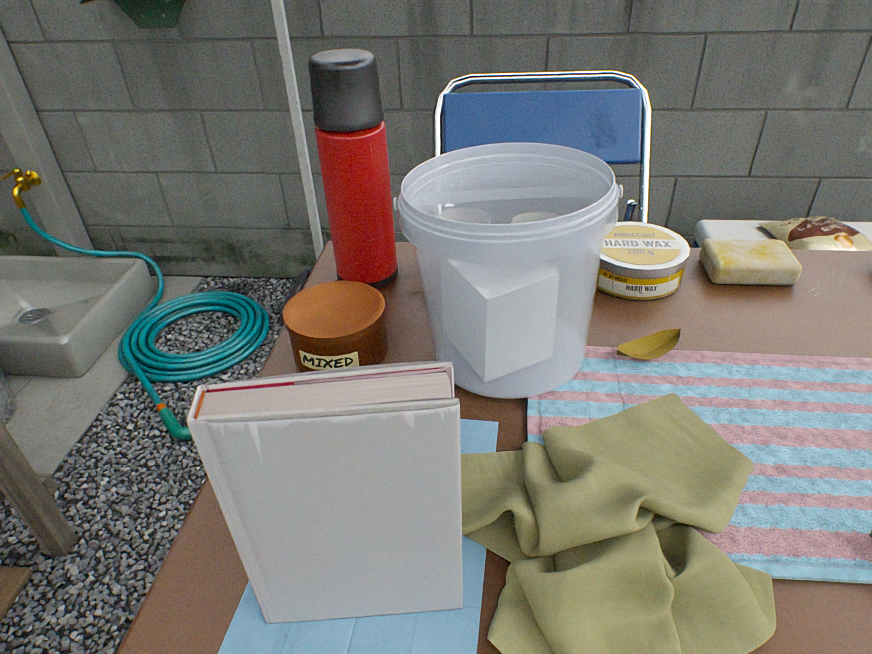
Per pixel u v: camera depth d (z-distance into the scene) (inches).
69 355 65.86
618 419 21.67
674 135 67.11
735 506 18.26
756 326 26.17
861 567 16.88
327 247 33.02
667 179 70.14
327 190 26.62
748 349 24.94
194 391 65.58
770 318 26.61
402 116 68.70
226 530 18.68
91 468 57.31
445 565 15.07
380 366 12.95
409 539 14.30
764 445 20.54
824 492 18.93
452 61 64.71
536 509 17.00
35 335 71.43
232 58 66.67
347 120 24.30
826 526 17.96
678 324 26.46
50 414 63.08
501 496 18.60
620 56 62.87
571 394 22.86
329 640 15.84
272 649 15.70
